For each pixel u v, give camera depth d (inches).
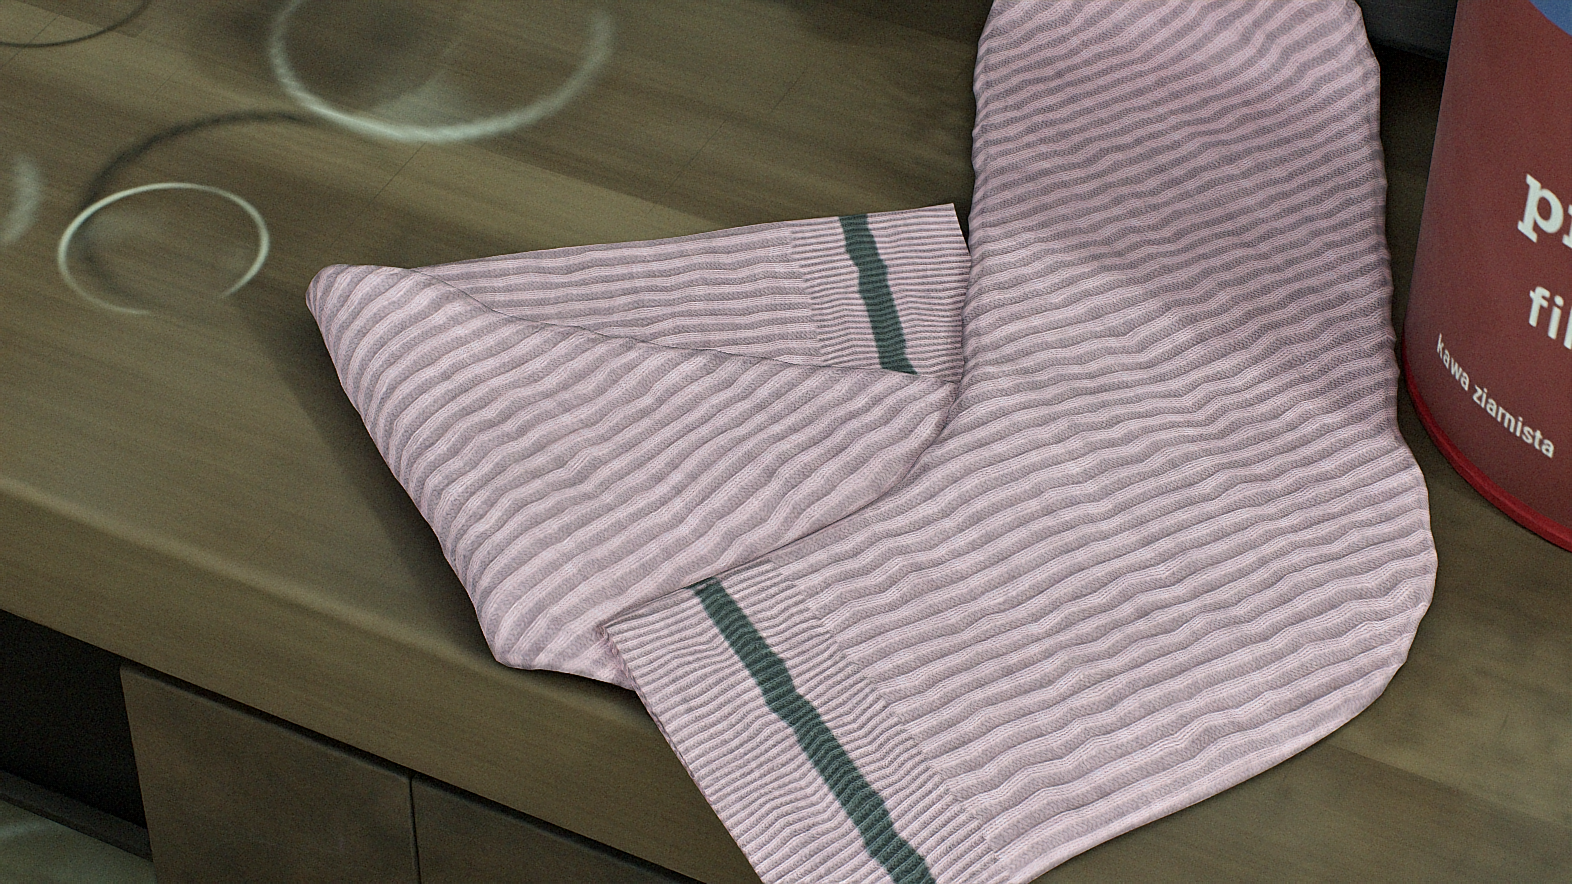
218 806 28.60
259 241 29.28
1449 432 27.16
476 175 29.97
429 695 26.14
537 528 25.86
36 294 28.75
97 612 27.50
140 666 28.01
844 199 29.76
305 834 28.26
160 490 26.99
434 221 29.50
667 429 26.95
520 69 31.13
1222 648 25.37
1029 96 30.54
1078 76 30.77
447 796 27.03
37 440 27.41
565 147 30.28
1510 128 25.08
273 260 29.10
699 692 25.07
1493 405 26.45
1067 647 25.35
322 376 28.00
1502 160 25.30
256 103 30.72
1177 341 28.03
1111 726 24.82
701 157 30.18
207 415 27.64
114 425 27.55
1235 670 25.25
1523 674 25.60
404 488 26.64
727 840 25.55
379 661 26.17
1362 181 29.67
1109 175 29.72
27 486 27.03
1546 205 24.99
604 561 25.84
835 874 24.32
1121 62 30.92
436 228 29.43
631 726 25.26
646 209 29.64
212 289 28.81
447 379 26.96
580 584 25.62
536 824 26.78
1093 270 28.55
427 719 26.35
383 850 27.88
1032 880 24.23
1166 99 30.54
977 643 25.37
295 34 31.50
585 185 29.88
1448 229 26.44
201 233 29.36
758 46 31.41
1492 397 26.42
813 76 31.07
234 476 27.11
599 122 30.55
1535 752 25.02
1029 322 27.99
